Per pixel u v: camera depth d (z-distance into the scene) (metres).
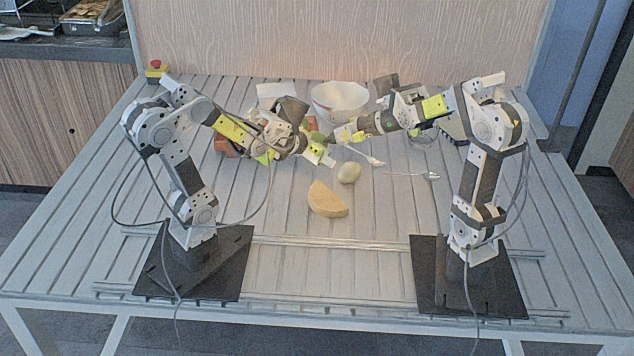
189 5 1.708
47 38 1.975
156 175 1.371
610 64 2.486
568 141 2.818
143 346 1.919
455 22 1.691
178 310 1.064
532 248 1.150
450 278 1.043
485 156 0.881
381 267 1.120
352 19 1.706
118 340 1.689
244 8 1.704
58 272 1.085
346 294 1.057
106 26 1.962
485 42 1.728
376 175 1.394
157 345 1.924
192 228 0.987
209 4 1.702
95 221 1.217
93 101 2.178
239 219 1.236
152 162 1.418
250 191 1.327
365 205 1.290
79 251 1.136
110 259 1.119
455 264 1.013
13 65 2.090
